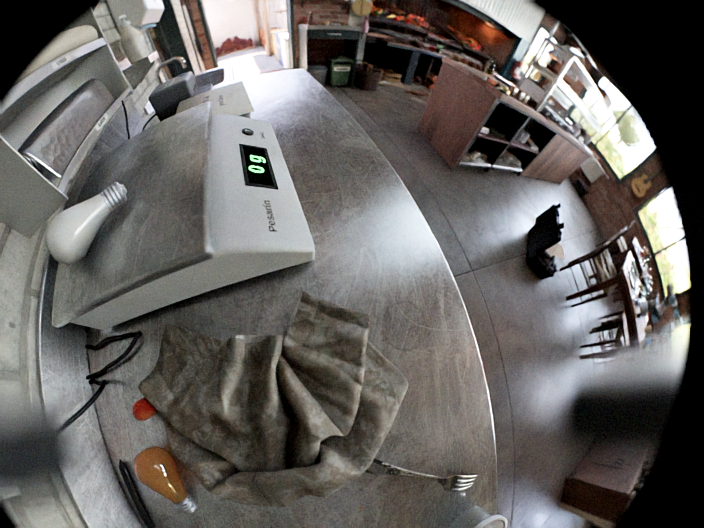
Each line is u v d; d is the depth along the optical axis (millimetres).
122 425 203
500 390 1048
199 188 161
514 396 1032
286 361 225
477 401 220
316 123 339
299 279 257
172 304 248
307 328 239
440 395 224
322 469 158
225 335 240
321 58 1566
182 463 172
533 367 1076
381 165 308
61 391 149
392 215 282
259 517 183
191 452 190
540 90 490
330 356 219
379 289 255
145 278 144
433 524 174
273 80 413
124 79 175
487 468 193
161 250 146
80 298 136
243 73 2103
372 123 1622
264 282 256
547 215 1044
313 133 329
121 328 238
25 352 110
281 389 215
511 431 968
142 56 227
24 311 118
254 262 207
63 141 109
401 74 1933
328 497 193
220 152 206
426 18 1106
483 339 1133
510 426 978
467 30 1088
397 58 1753
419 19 1049
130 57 203
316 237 271
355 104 1729
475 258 1269
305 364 222
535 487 792
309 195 288
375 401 205
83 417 172
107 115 170
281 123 339
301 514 186
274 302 250
